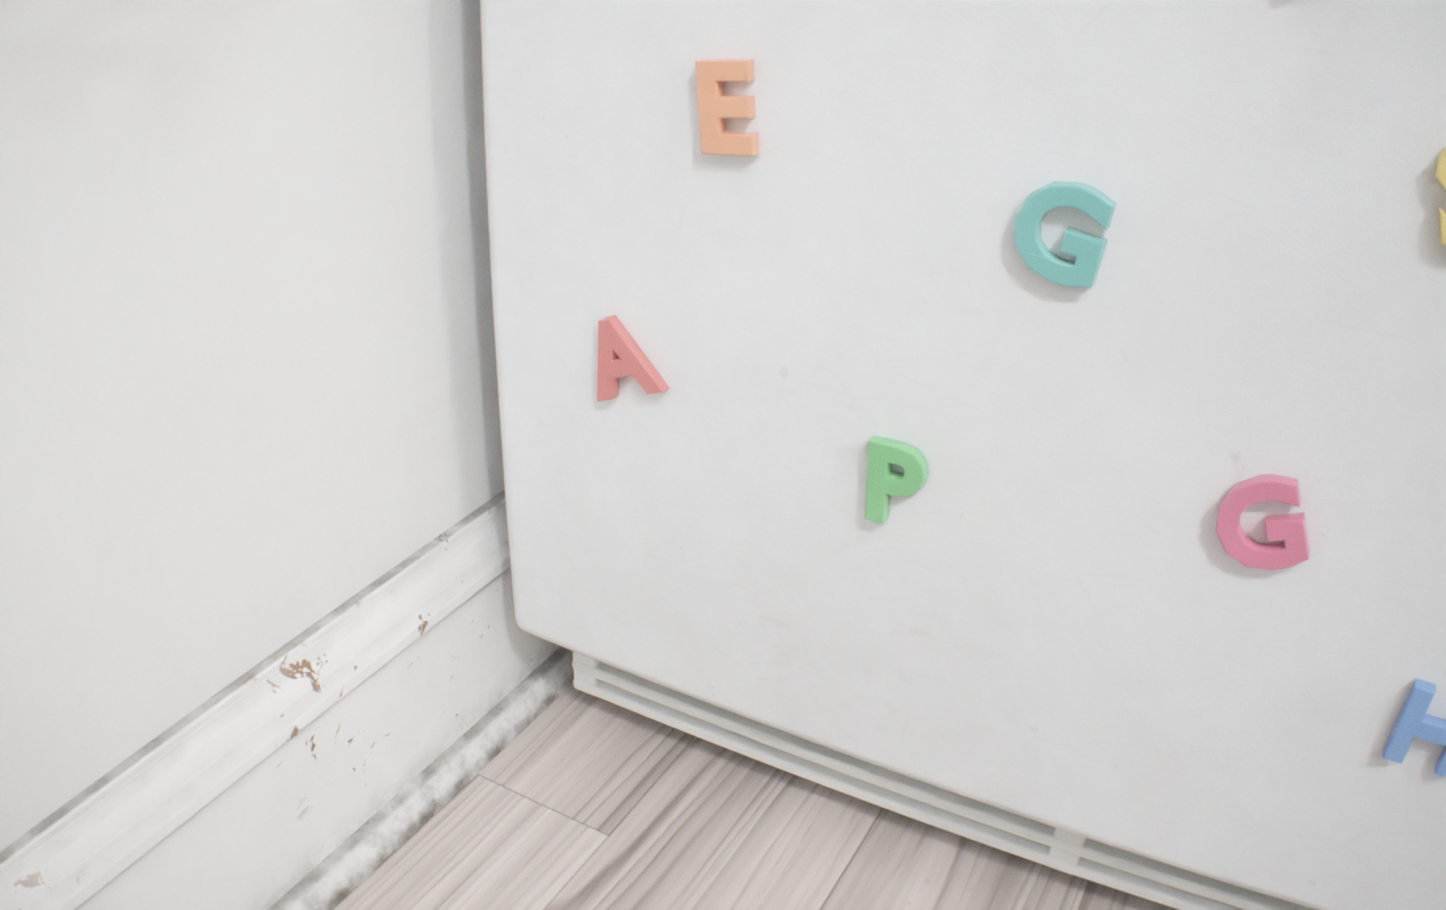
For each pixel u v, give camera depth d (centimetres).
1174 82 43.5
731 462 61.8
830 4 49.0
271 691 62.3
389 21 59.5
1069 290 49.2
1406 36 38.3
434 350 70.4
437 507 74.5
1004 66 46.5
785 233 54.7
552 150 59.1
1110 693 56.3
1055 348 50.6
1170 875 65.3
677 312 59.5
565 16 55.5
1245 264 45.0
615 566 69.1
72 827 51.1
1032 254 48.5
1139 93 44.3
